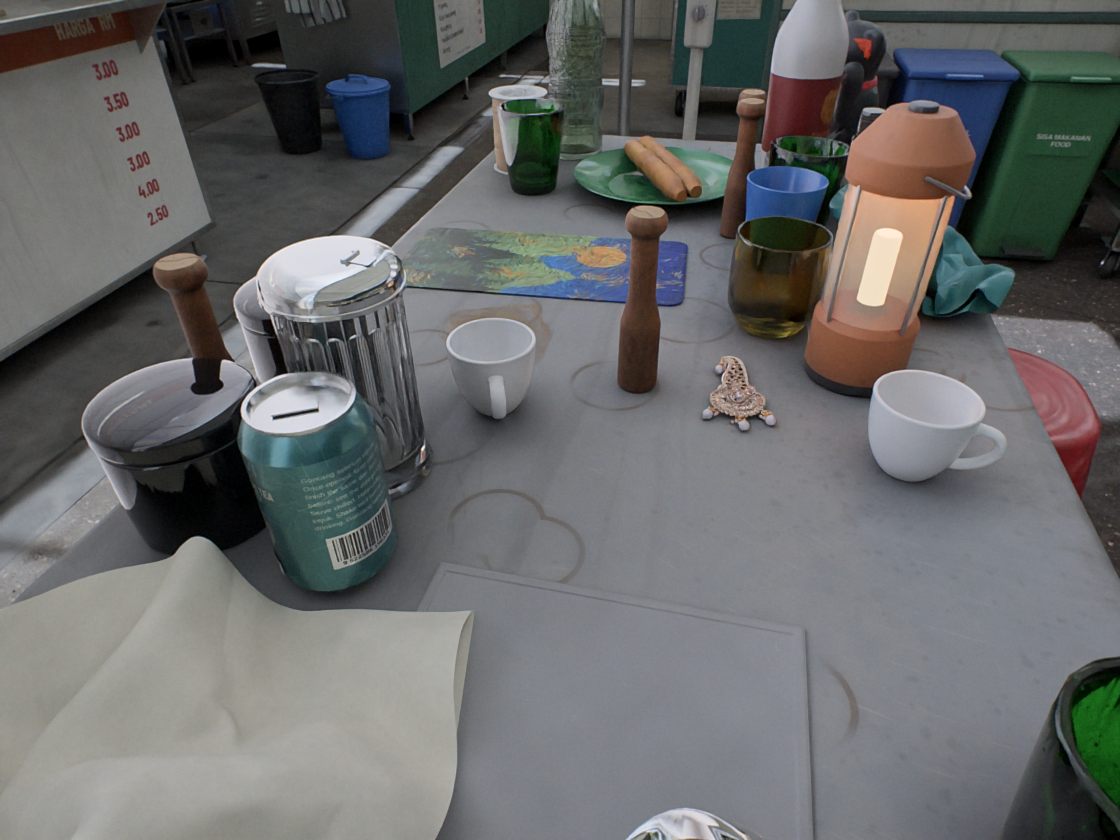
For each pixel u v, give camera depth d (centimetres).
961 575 41.5
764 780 32.0
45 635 36.1
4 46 174.0
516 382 51.3
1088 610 39.5
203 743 31.0
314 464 34.5
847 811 31.1
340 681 35.9
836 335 53.7
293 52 355.7
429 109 419.2
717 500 46.6
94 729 29.9
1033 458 49.8
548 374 58.6
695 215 86.2
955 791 31.8
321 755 28.2
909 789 31.9
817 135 86.8
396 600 40.3
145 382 41.7
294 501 35.6
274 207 294.5
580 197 91.4
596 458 50.1
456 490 47.5
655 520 45.2
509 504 46.4
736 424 53.1
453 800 31.4
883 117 47.1
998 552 42.9
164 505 40.3
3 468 164.3
